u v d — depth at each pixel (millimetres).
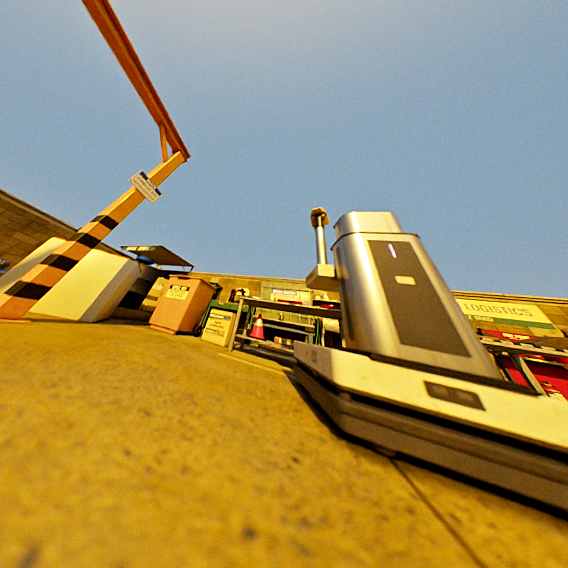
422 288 518
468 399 359
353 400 416
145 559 137
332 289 911
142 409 336
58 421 260
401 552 183
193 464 236
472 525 237
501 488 336
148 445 252
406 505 246
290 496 220
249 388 591
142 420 304
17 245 3293
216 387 534
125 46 1272
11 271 1194
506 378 2314
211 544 156
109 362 547
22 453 200
